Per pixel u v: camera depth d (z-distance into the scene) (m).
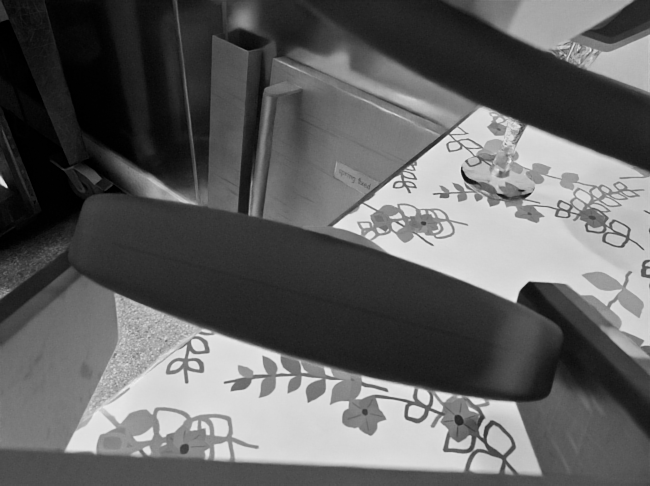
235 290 0.073
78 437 0.279
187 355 0.320
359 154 0.965
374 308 0.072
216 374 0.313
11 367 0.066
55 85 1.451
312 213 1.096
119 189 1.794
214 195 1.282
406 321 0.072
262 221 0.075
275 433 0.290
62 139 1.547
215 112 1.158
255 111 1.130
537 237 0.427
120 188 1.796
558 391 0.081
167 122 1.416
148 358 1.338
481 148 0.515
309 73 0.968
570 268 0.404
